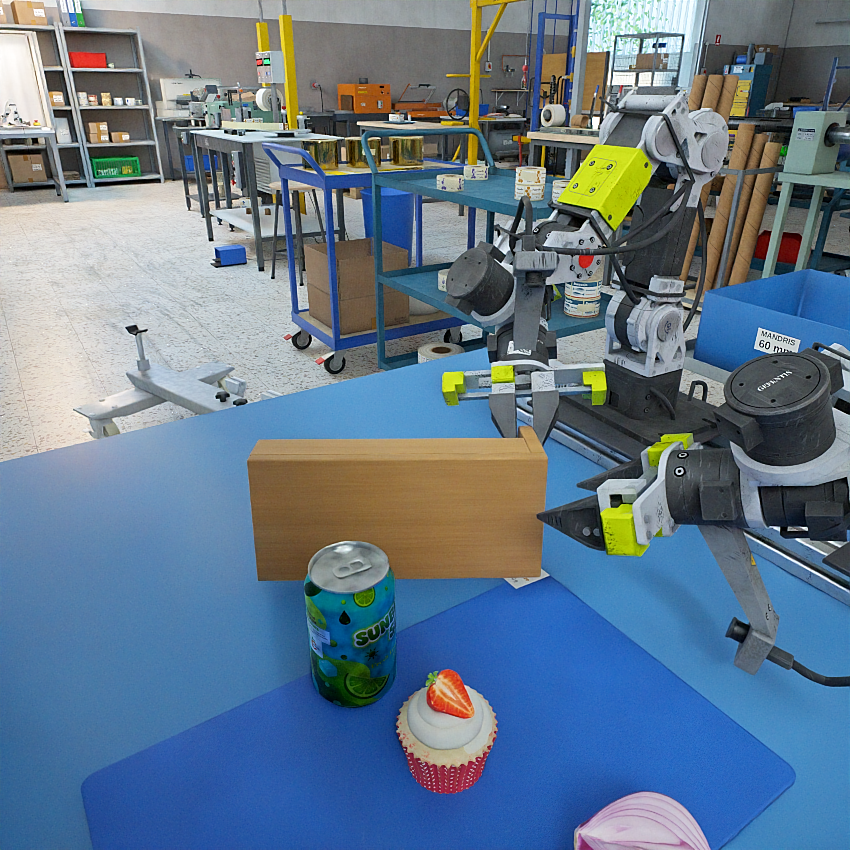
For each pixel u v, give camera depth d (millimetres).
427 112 10567
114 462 869
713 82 3894
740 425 394
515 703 526
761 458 416
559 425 924
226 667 563
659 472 479
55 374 3076
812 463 402
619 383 867
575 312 2223
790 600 640
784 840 435
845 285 1603
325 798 455
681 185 753
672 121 695
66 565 682
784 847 431
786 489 431
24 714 520
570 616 613
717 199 7269
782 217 3456
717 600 639
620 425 848
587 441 885
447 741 437
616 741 496
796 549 662
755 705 531
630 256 821
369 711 518
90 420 2399
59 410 2736
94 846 425
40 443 2482
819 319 1674
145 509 772
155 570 675
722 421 410
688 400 936
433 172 2616
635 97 736
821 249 3914
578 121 4813
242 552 702
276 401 1039
